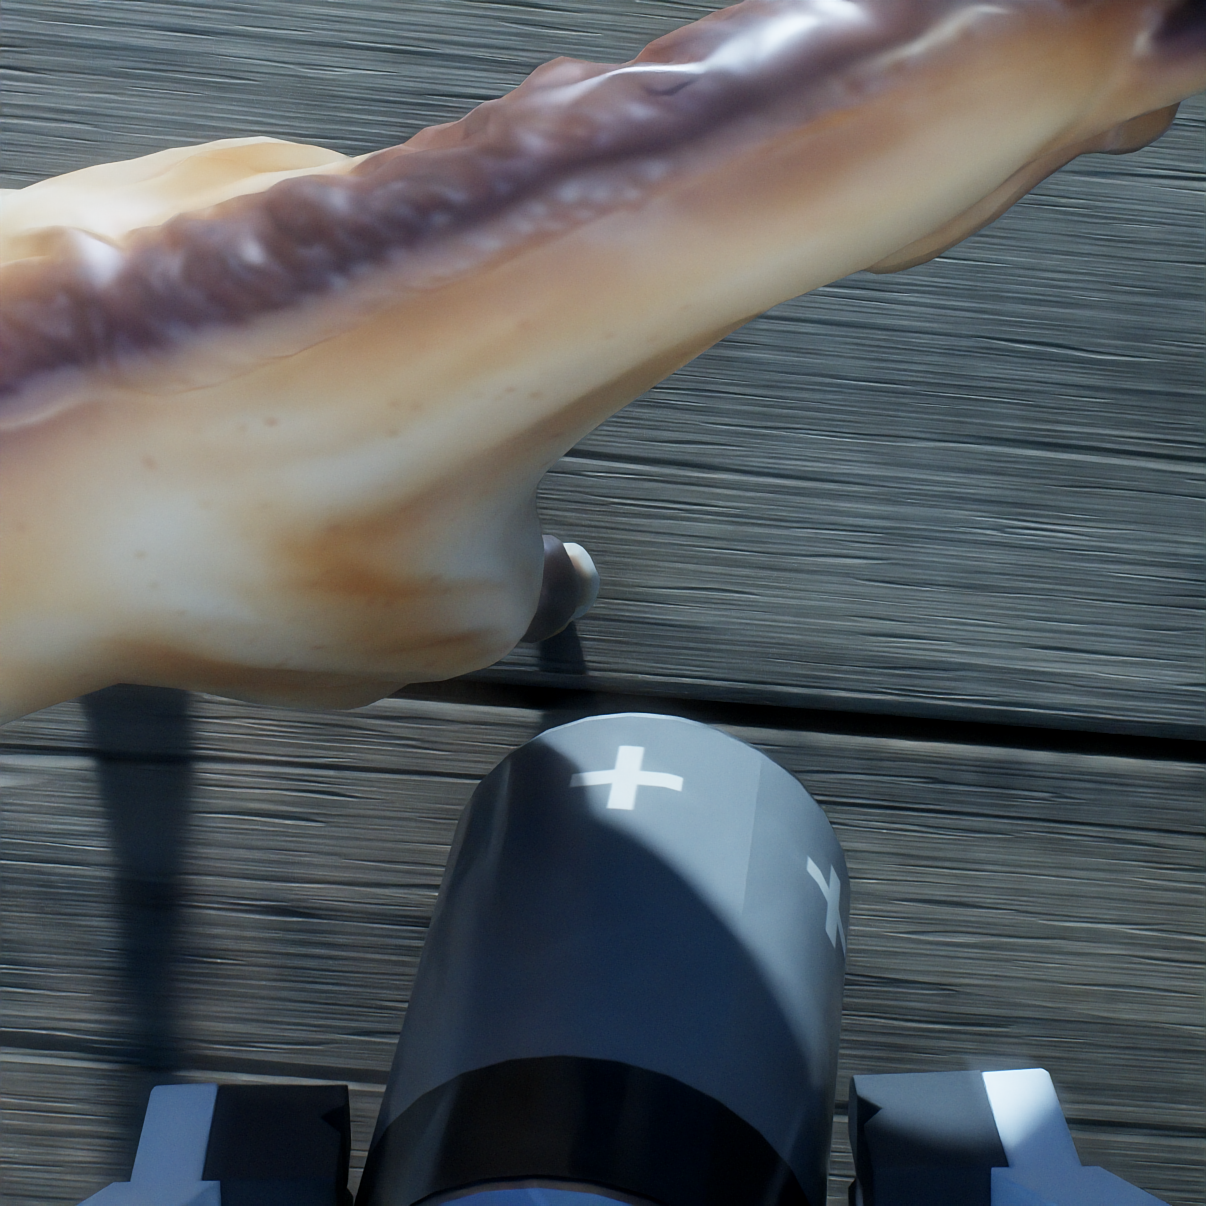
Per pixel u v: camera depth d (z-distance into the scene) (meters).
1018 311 0.354
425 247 0.203
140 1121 0.335
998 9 0.201
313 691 0.250
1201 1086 0.346
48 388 0.213
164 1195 0.223
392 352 0.209
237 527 0.219
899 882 0.346
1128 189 0.357
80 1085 0.335
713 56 0.201
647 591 0.346
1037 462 0.352
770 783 0.259
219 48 0.349
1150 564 0.352
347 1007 0.338
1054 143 0.211
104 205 0.220
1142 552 0.352
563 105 0.202
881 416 0.351
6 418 0.214
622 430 0.348
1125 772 0.349
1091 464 0.353
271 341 0.208
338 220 0.206
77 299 0.212
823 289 0.352
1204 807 0.350
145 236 0.214
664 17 0.354
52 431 0.215
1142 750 0.458
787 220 0.203
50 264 0.215
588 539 0.346
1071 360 0.354
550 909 0.240
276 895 0.339
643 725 0.260
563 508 0.347
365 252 0.204
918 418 0.351
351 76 0.350
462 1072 0.226
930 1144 0.228
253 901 0.339
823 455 0.350
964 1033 0.344
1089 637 0.350
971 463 0.351
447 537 0.233
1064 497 0.352
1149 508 0.353
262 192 0.212
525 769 0.260
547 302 0.206
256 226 0.210
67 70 0.347
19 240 0.219
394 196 0.205
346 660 0.238
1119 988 0.347
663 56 0.206
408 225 0.203
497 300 0.206
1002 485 0.351
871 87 0.199
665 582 0.347
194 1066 0.336
